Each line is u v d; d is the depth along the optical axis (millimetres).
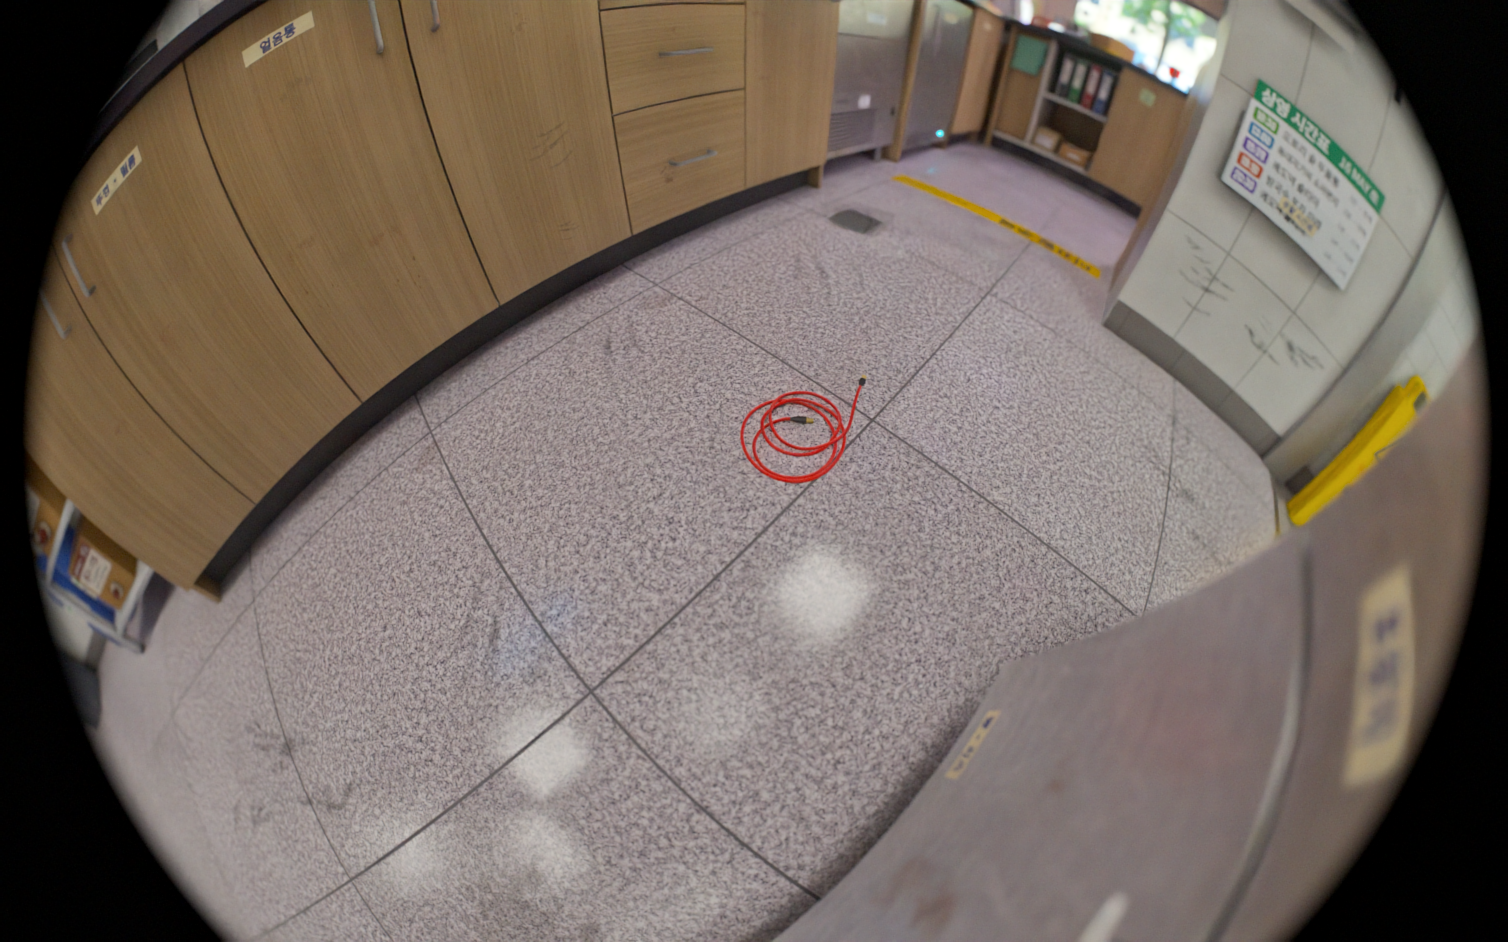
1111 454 686
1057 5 2736
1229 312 619
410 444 681
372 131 369
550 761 399
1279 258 430
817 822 370
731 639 511
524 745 407
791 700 464
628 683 471
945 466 670
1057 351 864
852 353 826
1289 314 465
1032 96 1693
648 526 603
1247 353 618
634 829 358
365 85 309
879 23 1001
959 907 132
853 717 450
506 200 639
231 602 412
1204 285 647
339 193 385
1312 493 486
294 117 245
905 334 867
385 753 355
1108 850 90
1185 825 63
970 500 631
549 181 681
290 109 231
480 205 605
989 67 1617
